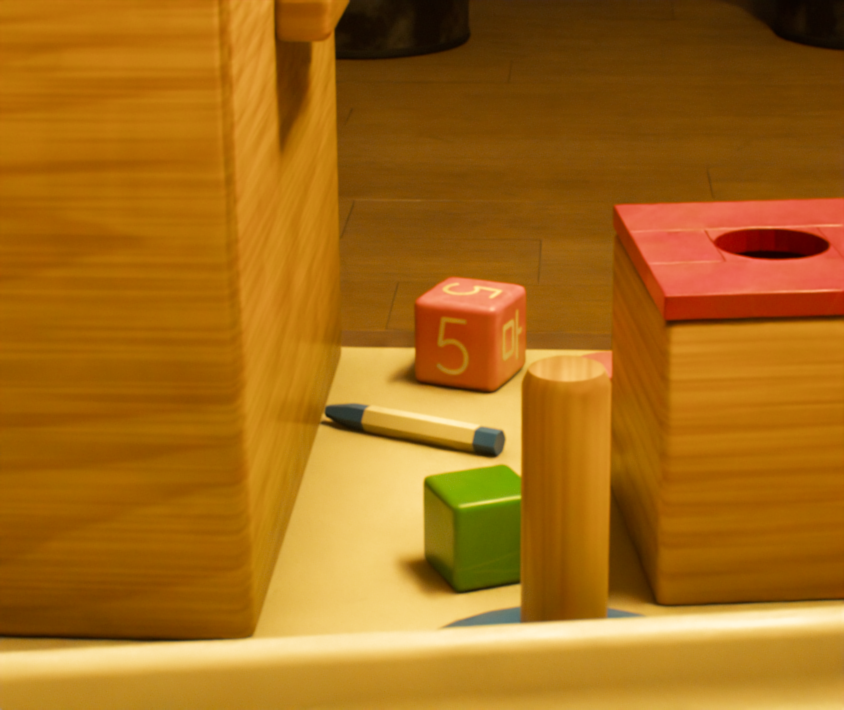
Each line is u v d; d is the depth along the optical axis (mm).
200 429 762
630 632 355
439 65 3230
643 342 819
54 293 750
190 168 733
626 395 863
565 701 355
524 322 1038
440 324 1016
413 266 2318
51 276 748
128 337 753
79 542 778
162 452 765
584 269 2300
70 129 732
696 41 3372
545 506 647
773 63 3218
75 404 762
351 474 931
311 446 948
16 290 751
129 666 348
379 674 351
